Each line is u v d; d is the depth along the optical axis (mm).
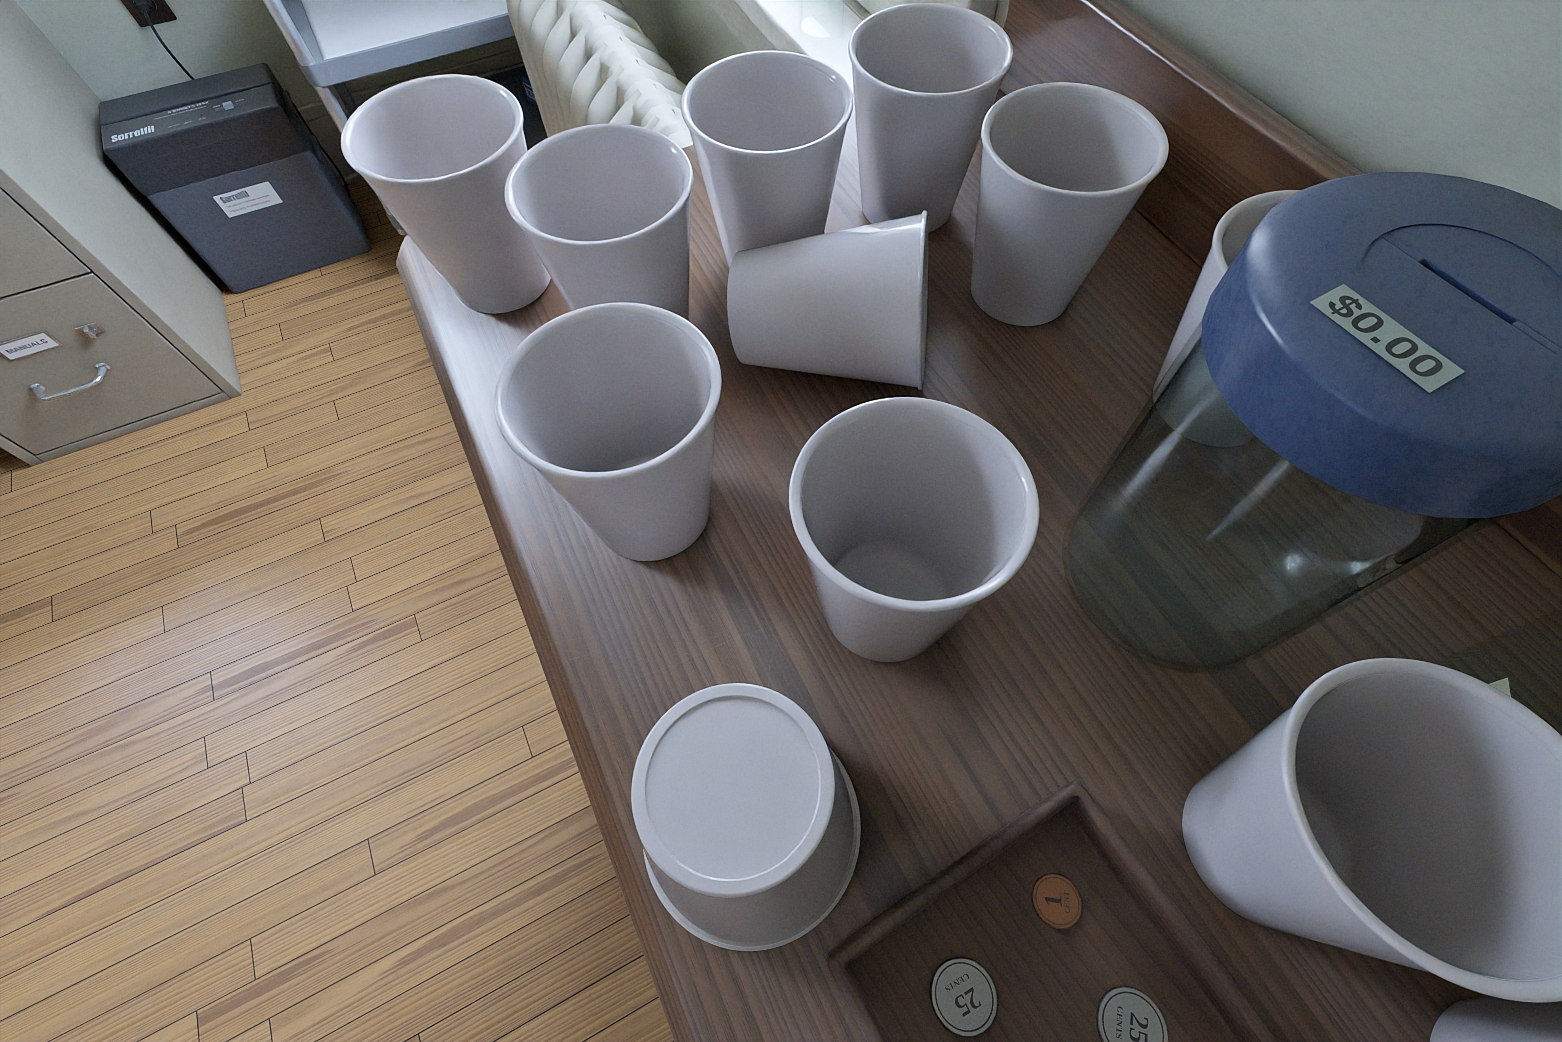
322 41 1394
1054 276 393
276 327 1667
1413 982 274
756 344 382
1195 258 455
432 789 1174
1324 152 375
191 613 1329
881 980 273
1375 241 208
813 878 228
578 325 312
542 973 1050
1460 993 272
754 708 227
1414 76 369
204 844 1141
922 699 327
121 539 1405
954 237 473
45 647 1302
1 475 1480
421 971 1054
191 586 1355
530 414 309
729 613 349
